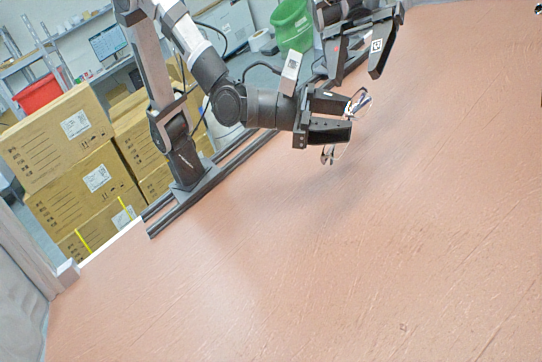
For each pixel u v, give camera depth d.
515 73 0.654
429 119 0.663
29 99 2.758
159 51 0.682
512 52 0.712
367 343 0.396
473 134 0.579
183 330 0.531
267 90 0.551
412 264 0.447
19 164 1.887
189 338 0.514
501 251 0.409
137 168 2.241
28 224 4.015
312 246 0.546
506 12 0.854
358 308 0.433
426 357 0.359
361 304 0.435
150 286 0.648
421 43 0.931
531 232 0.411
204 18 5.315
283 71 0.490
